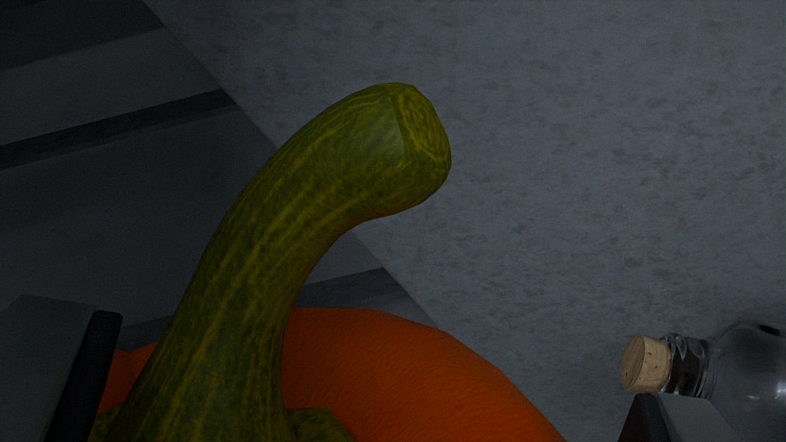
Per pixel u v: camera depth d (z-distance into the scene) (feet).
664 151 0.965
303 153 0.297
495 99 0.906
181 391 0.299
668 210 1.022
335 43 0.853
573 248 1.052
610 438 1.312
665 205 1.016
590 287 1.097
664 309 1.133
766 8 0.858
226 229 0.305
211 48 0.848
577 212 1.015
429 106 0.309
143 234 2.897
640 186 0.995
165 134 3.118
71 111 3.290
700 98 0.922
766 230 1.053
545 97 0.909
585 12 0.848
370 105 0.293
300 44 0.851
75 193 3.063
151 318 2.712
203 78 3.227
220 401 0.300
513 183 0.981
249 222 0.302
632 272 1.085
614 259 1.068
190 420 0.298
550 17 0.849
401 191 0.295
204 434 0.298
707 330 1.165
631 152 0.963
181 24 0.829
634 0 0.843
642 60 0.887
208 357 0.301
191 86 3.218
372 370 0.370
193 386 0.300
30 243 2.986
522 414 0.361
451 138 0.935
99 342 0.288
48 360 0.269
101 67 3.385
